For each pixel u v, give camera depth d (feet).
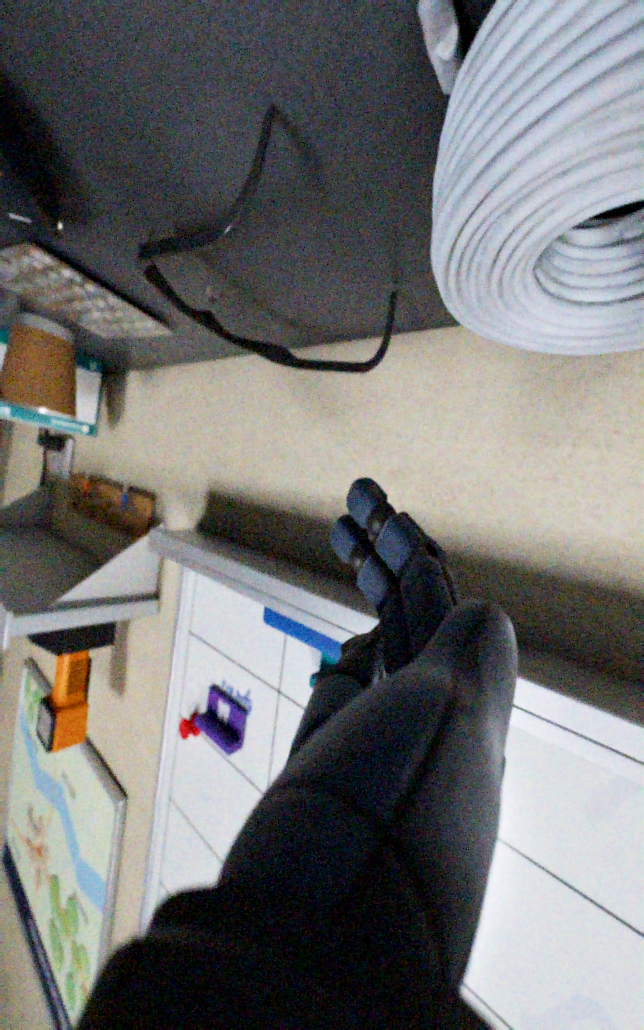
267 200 0.785
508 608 0.994
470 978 0.936
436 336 1.177
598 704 0.657
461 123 0.445
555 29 0.340
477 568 1.050
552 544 0.943
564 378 0.954
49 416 2.223
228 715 1.528
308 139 0.634
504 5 0.384
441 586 0.434
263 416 1.650
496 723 0.219
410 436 1.206
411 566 0.471
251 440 1.688
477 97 0.416
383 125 0.587
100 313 1.504
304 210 0.792
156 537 1.597
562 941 0.829
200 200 0.822
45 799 2.785
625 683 0.799
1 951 3.205
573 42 0.325
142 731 2.072
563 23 0.335
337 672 0.417
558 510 0.941
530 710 0.708
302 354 1.531
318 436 1.446
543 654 0.893
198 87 0.585
